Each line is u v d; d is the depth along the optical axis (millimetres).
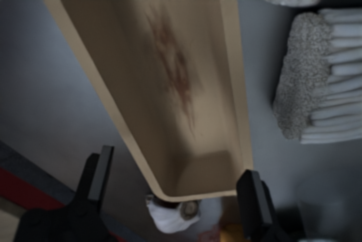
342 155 253
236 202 314
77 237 115
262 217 145
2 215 336
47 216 117
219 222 349
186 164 249
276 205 317
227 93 172
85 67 143
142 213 334
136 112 187
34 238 109
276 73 191
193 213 255
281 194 301
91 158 150
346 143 241
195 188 232
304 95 158
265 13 162
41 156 259
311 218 338
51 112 219
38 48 180
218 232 367
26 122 227
